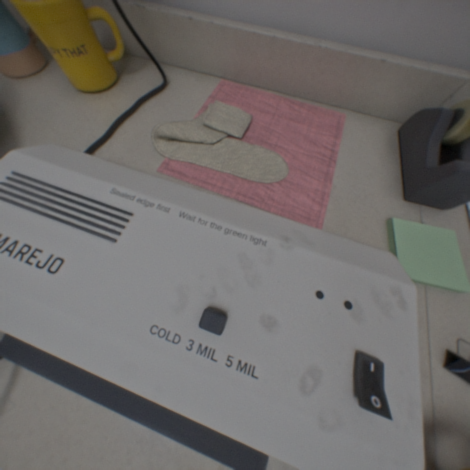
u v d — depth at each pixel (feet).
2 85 0.917
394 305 0.360
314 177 0.748
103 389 0.422
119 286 0.358
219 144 0.788
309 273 0.379
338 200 0.715
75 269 0.368
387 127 0.883
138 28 0.916
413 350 0.331
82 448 0.430
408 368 0.320
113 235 0.398
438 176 0.603
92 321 0.334
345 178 0.757
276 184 0.730
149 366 0.327
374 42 0.736
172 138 0.794
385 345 0.333
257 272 0.376
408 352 0.330
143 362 0.327
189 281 0.366
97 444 0.433
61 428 0.442
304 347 0.328
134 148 0.785
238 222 0.427
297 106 0.918
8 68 0.896
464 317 0.565
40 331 0.361
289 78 0.887
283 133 0.842
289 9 0.735
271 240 0.404
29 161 0.467
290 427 0.299
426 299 0.584
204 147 0.779
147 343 0.323
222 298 0.355
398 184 0.753
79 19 0.713
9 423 0.442
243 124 0.812
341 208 0.701
